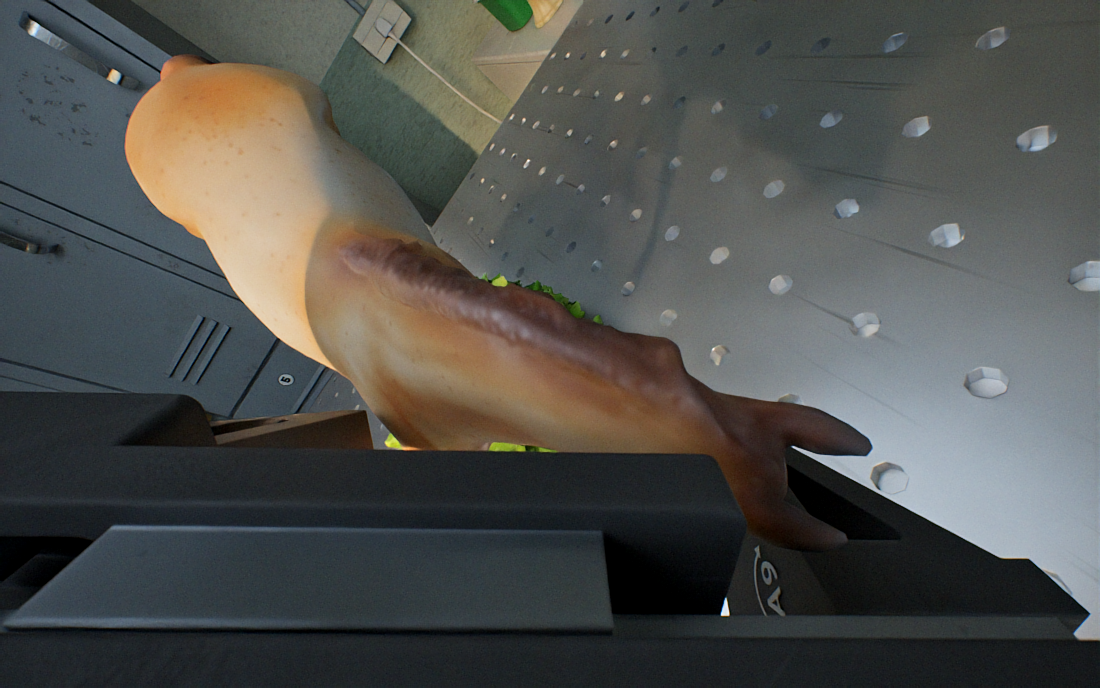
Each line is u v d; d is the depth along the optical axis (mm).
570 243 414
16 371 772
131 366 842
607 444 56
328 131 107
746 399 60
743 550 80
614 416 55
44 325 758
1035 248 177
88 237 727
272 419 77
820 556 61
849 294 220
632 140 410
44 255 715
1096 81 185
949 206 204
